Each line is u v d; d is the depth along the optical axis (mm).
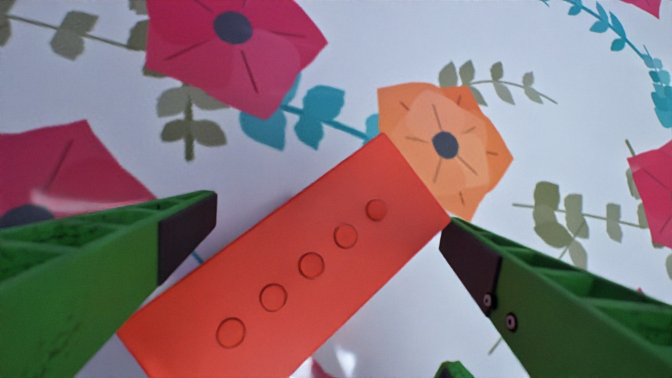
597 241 214
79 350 51
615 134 242
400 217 97
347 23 201
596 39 261
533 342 62
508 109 220
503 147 211
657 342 55
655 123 257
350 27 201
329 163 177
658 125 257
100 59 158
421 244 97
